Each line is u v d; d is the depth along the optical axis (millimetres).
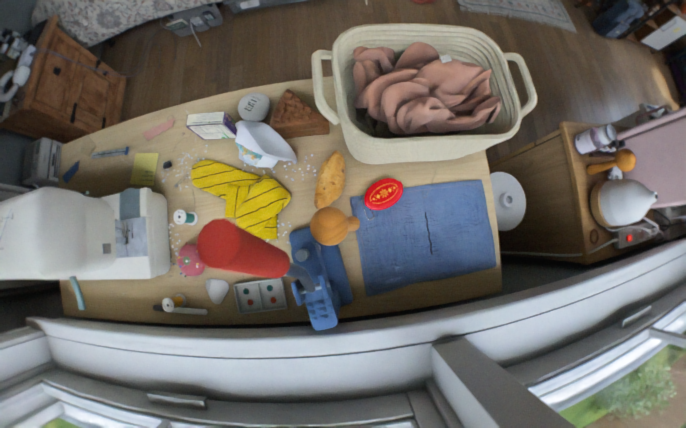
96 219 287
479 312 357
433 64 314
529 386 285
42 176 812
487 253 471
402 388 347
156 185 488
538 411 160
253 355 352
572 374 280
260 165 467
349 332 358
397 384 348
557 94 1286
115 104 1215
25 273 189
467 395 225
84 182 491
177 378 348
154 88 1298
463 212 480
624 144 455
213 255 103
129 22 985
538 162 665
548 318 353
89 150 493
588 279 361
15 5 544
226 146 493
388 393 349
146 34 1337
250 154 443
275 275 171
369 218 479
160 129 495
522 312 354
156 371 349
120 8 864
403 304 469
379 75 370
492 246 472
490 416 176
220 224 107
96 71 1021
